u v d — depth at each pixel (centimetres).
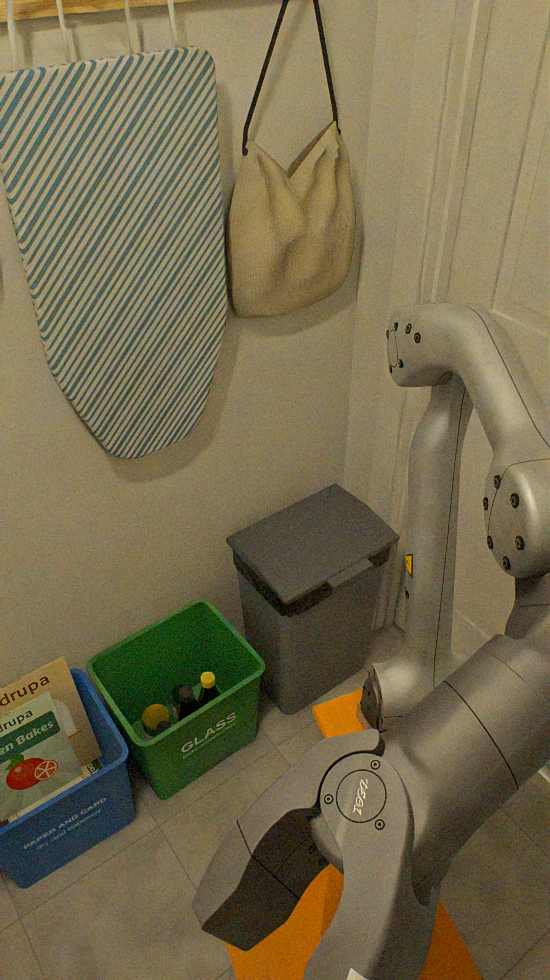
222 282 118.8
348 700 82.2
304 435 162.9
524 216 115.6
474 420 144.0
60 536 135.6
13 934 142.6
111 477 135.2
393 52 115.7
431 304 53.4
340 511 161.6
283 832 35.5
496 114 111.2
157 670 173.3
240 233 117.3
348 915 30.7
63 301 103.6
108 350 112.8
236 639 162.4
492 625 164.8
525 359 126.0
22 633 143.4
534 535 37.1
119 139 95.5
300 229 119.8
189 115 99.5
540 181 110.0
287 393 151.9
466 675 37.3
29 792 158.2
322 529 157.1
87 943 141.3
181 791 165.2
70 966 138.2
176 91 96.5
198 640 177.5
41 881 150.3
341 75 117.6
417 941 33.5
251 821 35.1
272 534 156.8
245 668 164.7
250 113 109.0
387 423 155.0
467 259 127.8
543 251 114.6
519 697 35.3
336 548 153.6
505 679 35.9
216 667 181.1
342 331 151.7
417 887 34.9
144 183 101.1
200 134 102.0
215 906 33.7
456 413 58.3
